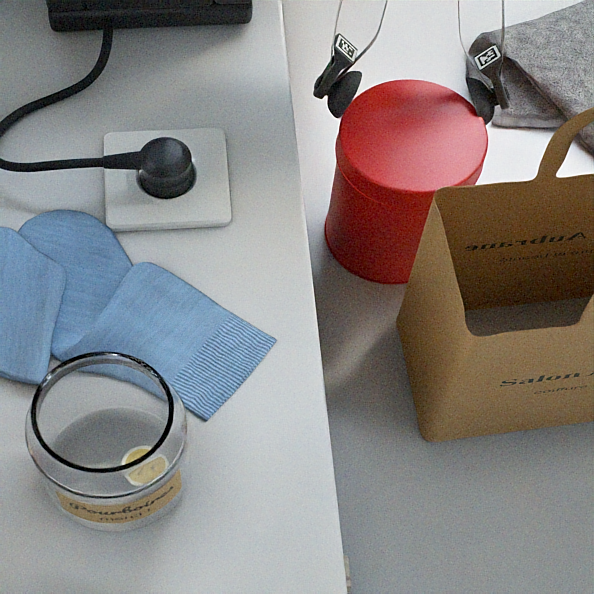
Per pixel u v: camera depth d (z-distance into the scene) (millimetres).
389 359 1045
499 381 908
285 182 935
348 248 1050
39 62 973
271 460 841
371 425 1019
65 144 942
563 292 1066
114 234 905
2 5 996
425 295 939
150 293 880
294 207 926
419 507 991
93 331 856
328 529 822
